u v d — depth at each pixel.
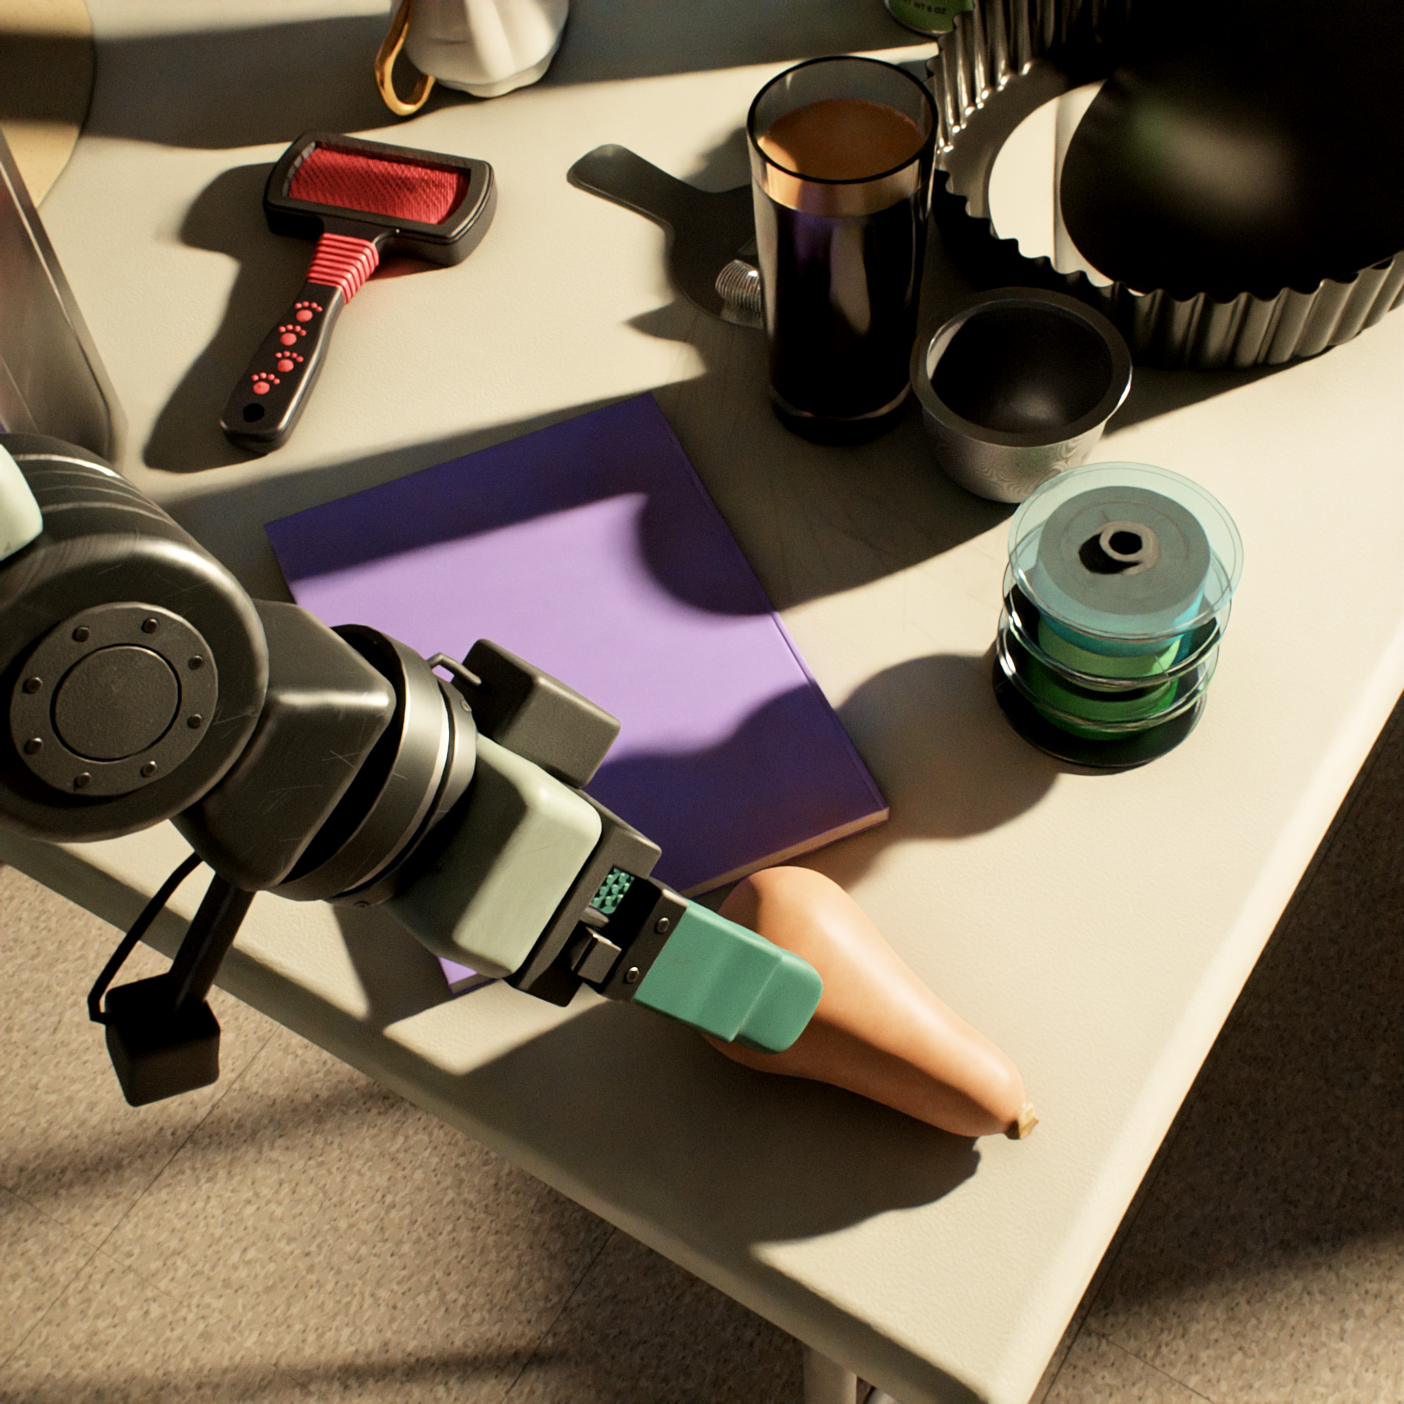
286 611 0.498
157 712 0.426
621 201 0.931
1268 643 0.772
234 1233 1.434
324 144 0.926
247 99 0.984
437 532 0.810
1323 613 0.779
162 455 0.855
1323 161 0.850
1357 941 1.522
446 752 0.493
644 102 0.971
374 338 0.889
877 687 0.769
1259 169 0.866
